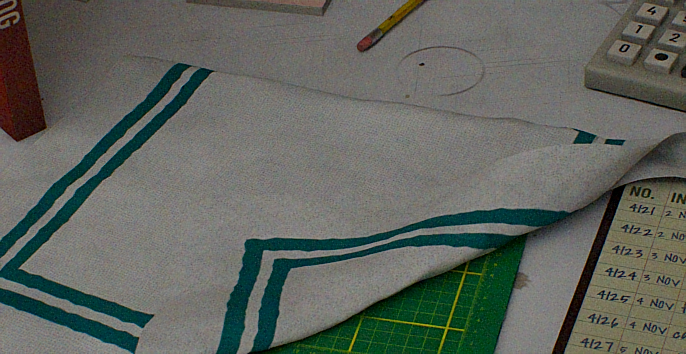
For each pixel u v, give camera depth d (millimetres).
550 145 1096
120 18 1274
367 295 983
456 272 1014
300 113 1145
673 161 1088
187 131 1142
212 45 1236
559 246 1033
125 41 1247
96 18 1276
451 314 985
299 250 1036
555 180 1034
